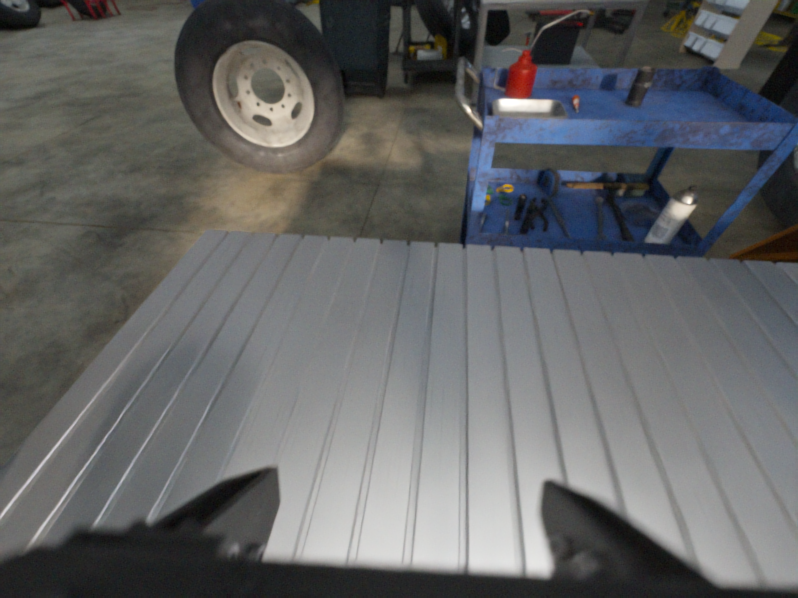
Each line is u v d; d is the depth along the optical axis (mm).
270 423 442
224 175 2518
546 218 1192
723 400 451
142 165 2671
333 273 635
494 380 475
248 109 2357
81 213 2217
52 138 3100
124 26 7203
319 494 384
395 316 575
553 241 1062
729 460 396
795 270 605
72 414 458
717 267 617
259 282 624
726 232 1891
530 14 6235
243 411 454
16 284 1766
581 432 423
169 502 383
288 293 602
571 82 1114
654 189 1281
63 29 7165
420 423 448
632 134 807
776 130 760
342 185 2368
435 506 373
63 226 2120
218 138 2206
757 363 481
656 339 514
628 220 1186
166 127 3204
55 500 388
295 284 617
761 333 524
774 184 1776
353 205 2189
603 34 5366
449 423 435
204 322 562
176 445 426
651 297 571
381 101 3527
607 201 1259
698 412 436
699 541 345
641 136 807
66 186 2472
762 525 353
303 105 2363
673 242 1104
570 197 1304
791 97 1725
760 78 3681
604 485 382
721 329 530
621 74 1080
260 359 510
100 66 4888
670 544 344
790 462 393
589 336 521
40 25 7623
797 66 1815
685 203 959
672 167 2407
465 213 1543
